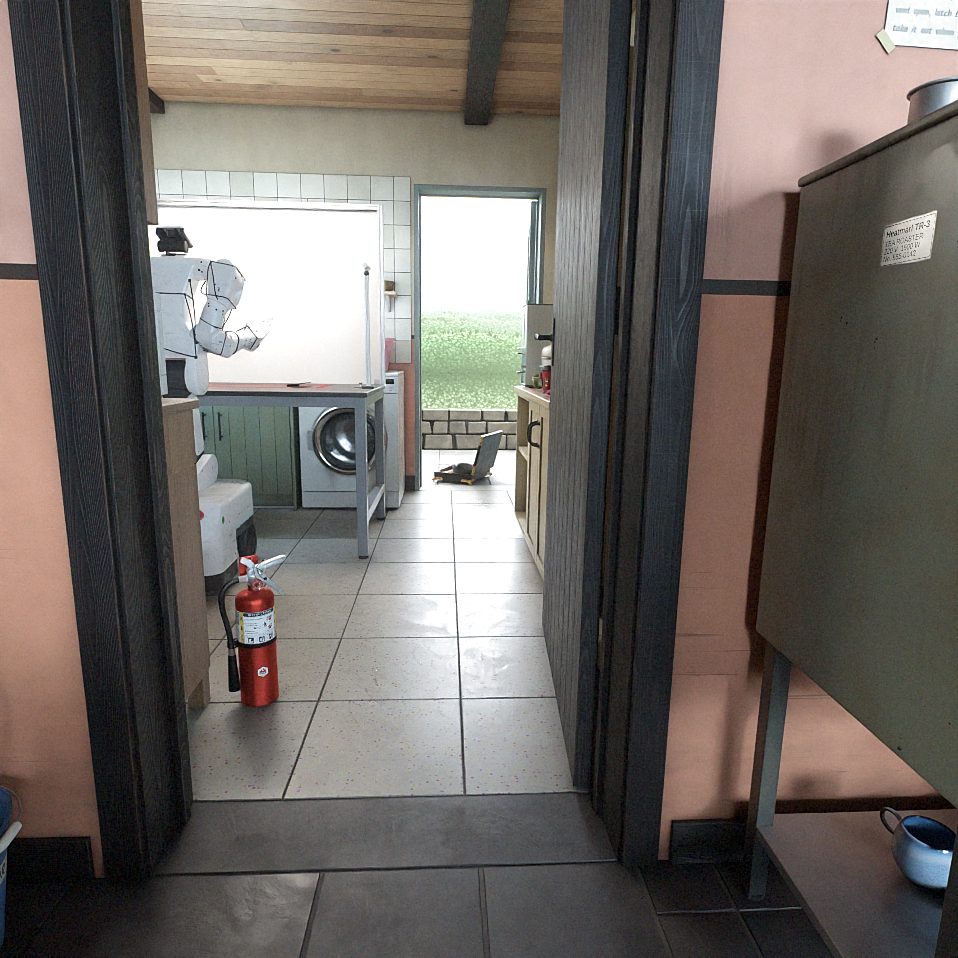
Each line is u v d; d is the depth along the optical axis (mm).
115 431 1038
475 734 1629
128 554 1083
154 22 3015
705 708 1173
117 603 1059
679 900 1139
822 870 1022
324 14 2921
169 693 1244
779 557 1014
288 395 2833
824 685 893
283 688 1837
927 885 971
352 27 3034
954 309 668
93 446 1007
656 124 1012
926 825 1033
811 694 1180
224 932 1063
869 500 800
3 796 1050
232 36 3138
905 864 987
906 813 1154
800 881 1000
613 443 1217
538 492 2645
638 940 1060
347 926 1078
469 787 1429
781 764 1205
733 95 977
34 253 963
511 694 1823
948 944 689
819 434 907
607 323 1233
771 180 1003
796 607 964
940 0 965
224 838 1268
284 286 3490
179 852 1231
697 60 950
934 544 693
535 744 1590
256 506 3949
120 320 1053
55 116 916
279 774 1462
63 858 1144
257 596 1697
